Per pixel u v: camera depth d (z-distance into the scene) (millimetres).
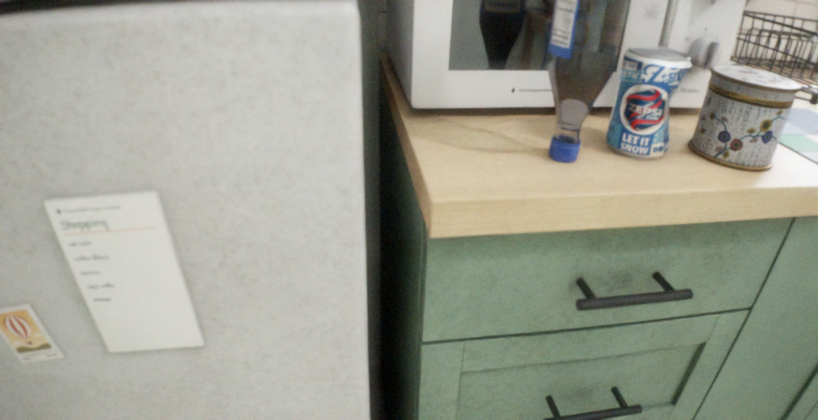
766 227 532
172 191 358
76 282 384
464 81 591
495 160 504
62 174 337
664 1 576
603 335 578
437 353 549
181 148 343
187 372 453
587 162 508
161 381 454
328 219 391
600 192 448
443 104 602
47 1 332
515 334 560
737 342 636
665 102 487
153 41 303
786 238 549
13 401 442
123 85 314
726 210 481
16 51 289
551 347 574
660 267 535
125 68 309
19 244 359
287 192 374
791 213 499
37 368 424
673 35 600
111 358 431
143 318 406
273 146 353
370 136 1047
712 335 617
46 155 328
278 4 309
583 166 499
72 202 343
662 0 575
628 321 573
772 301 604
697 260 540
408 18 583
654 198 457
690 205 469
